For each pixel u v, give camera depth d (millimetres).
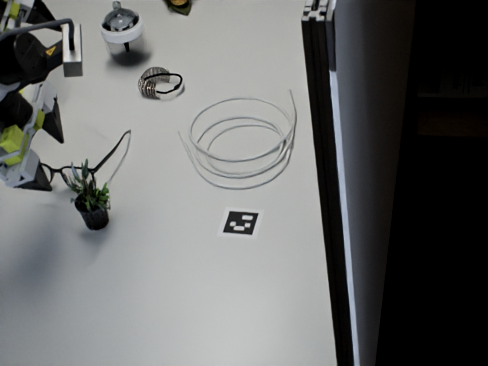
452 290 2426
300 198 1582
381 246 1370
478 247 2410
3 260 1561
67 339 1437
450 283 2441
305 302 1435
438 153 2764
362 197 1109
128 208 1610
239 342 1398
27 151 1418
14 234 1599
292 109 1728
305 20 835
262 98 1757
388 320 2384
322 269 1474
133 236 1565
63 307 1480
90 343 1427
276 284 1464
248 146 1682
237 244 1528
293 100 1752
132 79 1847
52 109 1501
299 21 1914
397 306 2410
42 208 1633
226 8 1973
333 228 1007
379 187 1307
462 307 2290
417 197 2538
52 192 1657
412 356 2305
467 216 2484
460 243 2527
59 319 1465
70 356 1415
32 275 1532
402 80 1638
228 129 1714
